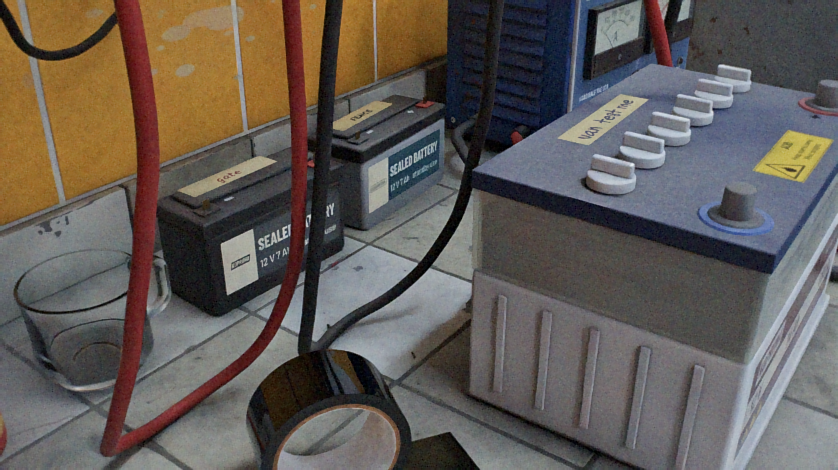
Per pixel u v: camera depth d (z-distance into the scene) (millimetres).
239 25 788
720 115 576
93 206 688
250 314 664
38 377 588
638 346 468
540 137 536
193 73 760
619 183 455
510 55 901
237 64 802
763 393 511
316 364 461
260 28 811
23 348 619
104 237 706
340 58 918
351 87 948
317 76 897
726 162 501
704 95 590
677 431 474
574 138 534
